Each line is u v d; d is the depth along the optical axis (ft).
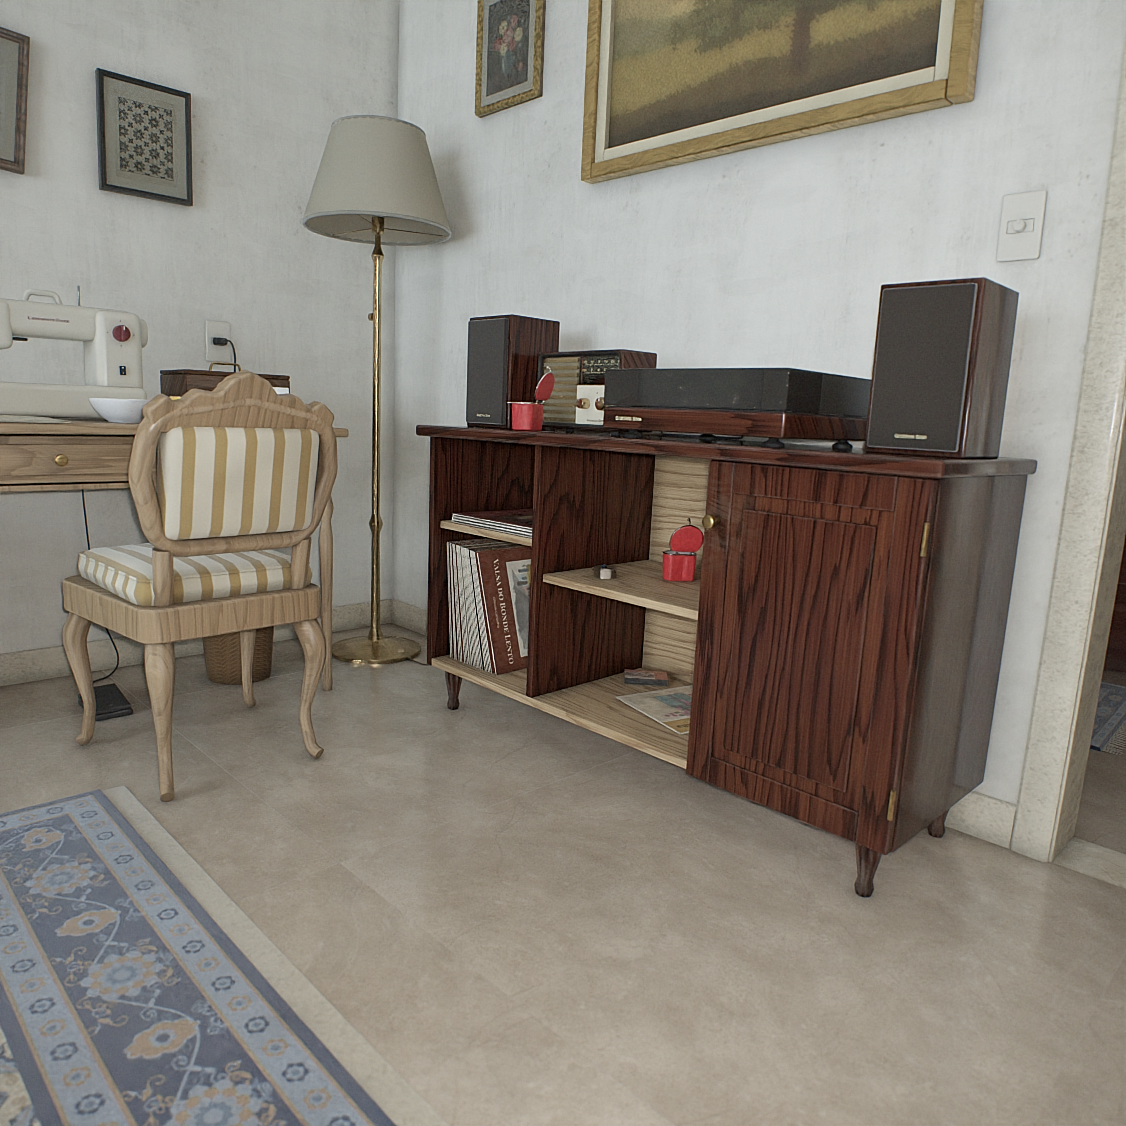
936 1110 3.191
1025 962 4.130
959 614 4.524
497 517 6.951
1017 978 4.004
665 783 6.066
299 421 5.508
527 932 4.236
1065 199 4.734
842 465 4.275
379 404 8.557
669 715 6.123
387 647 8.854
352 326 9.314
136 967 3.781
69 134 7.108
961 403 4.248
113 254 7.512
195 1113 3.005
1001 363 4.473
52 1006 3.499
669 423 5.171
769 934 4.301
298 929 4.168
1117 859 5.189
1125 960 4.164
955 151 5.138
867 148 5.535
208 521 5.239
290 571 5.923
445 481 7.129
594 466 6.493
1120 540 5.029
